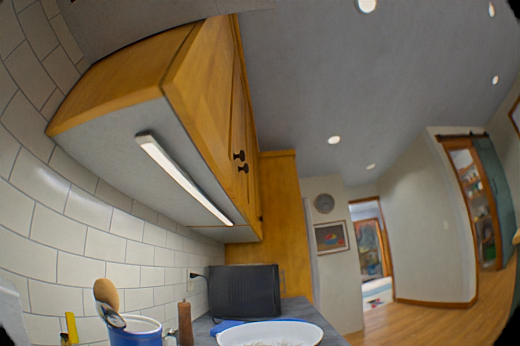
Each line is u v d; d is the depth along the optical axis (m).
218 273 0.872
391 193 2.644
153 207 0.560
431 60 0.934
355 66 1.144
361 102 1.461
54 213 0.210
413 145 2.009
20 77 0.110
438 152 1.517
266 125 1.724
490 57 0.525
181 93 0.197
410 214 2.099
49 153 0.212
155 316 0.430
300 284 1.232
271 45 1.039
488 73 0.705
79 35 0.226
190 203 0.521
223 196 0.475
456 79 0.999
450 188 1.317
